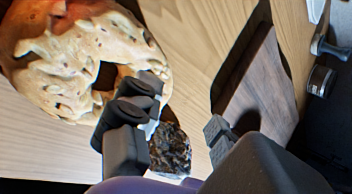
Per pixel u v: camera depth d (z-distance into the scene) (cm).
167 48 14.8
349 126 98.6
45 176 11.2
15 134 9.2
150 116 6.2
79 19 8.0
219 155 9.8
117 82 12.1
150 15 12.5
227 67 22.4
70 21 7.8
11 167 9.5
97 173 14.3
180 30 15.0
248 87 25.4
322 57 55.1
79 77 9.0
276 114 39.4
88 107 10.3
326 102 87.1
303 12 32.0
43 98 8.3
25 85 7.7
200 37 17.0
